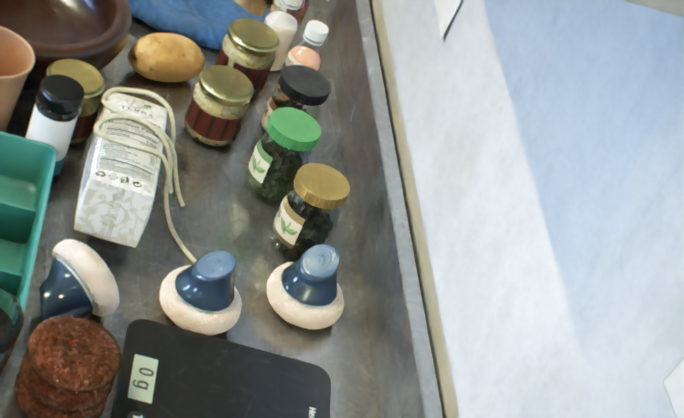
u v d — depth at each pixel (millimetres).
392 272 1654
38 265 1589
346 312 1703
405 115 1854
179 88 1913
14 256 1582
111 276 1517
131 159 1608
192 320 1568
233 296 1595
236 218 1760
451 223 1627
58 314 1505
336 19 2102
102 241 1651
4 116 1689
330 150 1926
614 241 1258
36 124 1641
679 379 1110
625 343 1204
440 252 1641
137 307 1594
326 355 1639
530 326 1381
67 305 1505
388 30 1995
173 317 1573
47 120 1631
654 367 1153
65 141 1658
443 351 1573
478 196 1569
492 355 1450
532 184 1443
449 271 1604
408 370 1544
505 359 1419
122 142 1625
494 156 1550
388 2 2022
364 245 1769
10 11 1877
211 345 1563
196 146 1835
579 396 1261
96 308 1526
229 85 1808
